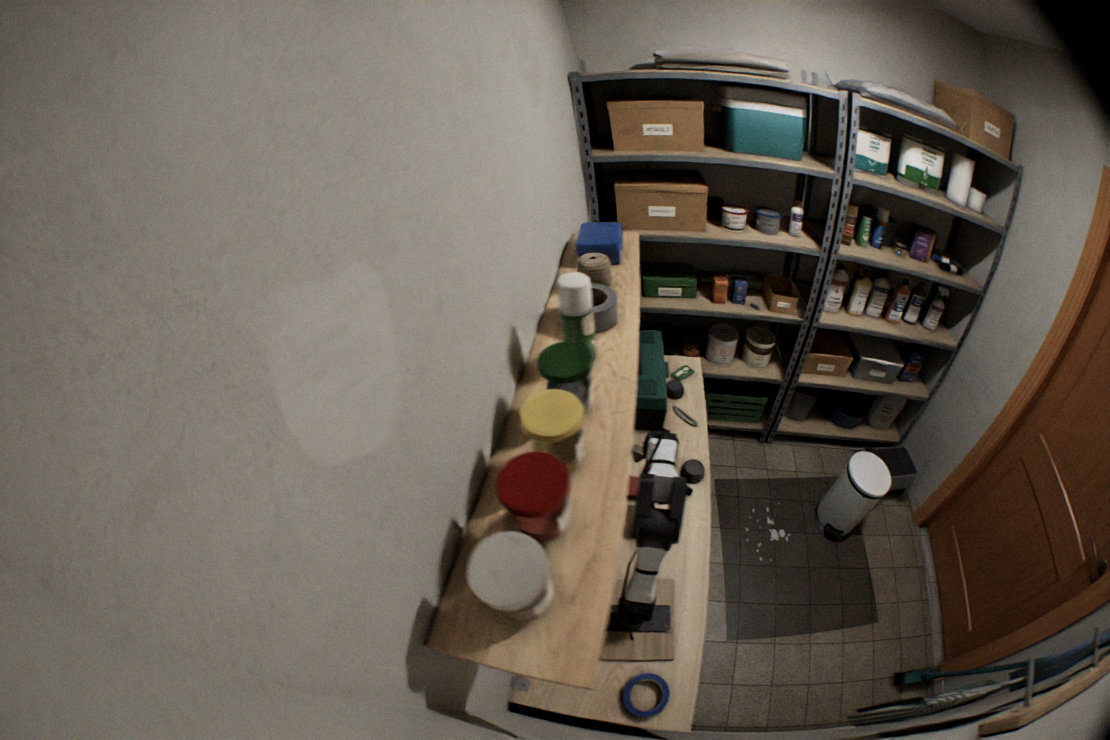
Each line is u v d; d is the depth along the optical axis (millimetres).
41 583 79
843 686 1035
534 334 752
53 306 85
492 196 503
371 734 191
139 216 115
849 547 1446
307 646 242
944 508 1141
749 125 950
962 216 632
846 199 914
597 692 788
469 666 558
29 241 66
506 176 546
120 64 69
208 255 158
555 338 728
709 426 2073
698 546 972
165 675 104
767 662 1266
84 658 64
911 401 1500
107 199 96
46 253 76
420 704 408
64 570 91
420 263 356
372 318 300
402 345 344
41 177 61
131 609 122
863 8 420
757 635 1365
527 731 470
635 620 819
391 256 312
